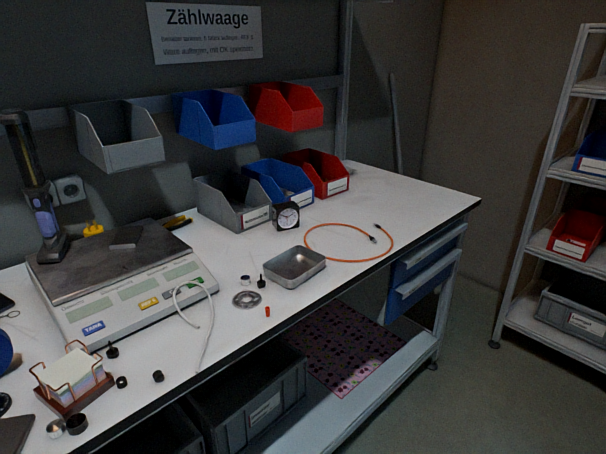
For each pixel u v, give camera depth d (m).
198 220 1.329
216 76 1.360
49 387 0.633
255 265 1.079
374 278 1.344
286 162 1.580
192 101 1.139
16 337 0.830
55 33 1.010
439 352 1.864
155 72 1.214
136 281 0.899
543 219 2.133
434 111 2.398
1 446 0.601
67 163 1.127
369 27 1.811
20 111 0.821
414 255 1.284
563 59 1.850
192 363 0.766
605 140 1.619
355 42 1.780
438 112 2.382
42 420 0.655
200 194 1.327
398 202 1.464
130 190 1.280
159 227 1.096
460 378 1.847
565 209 2.040
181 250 0.984
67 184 1.102
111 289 0.868
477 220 2.413
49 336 0.833
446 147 2.414
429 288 1.528
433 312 2.272
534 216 1.687
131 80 1.173
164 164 1.333
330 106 1.802
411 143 2.402
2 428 0.628
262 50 1.450
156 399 0.695
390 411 1.689
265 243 1.188
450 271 1.629
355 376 1.608
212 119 1.351
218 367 0.780
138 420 0.682
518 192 2.185
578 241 1.760
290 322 0.899
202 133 1.154
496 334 2.004
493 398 1.748
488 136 2.210
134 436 1.338
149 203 1.341
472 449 1.537
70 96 1.078
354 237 1.222
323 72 1.703
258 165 1.510
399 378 1.617
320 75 1.697
